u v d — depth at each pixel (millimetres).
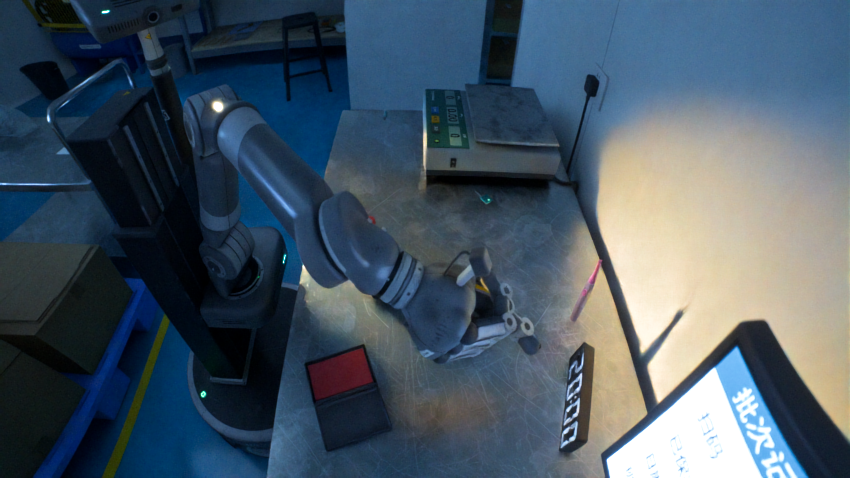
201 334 990
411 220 872
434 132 941
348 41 2414
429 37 2407
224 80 3183
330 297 731
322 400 584
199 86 3125
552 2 1140
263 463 1263
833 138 317
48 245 1249
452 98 1062
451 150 906
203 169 655
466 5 2255
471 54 2486
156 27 3473
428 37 2407
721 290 480
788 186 365
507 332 467
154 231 724
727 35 442
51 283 1140
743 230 437
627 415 600
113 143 587
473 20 2323
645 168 691
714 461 256
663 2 578
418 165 1001
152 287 840
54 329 1082
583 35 934
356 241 416
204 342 1020
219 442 1288
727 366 255
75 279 1172
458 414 601
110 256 1571
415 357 662
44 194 2124
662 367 619
